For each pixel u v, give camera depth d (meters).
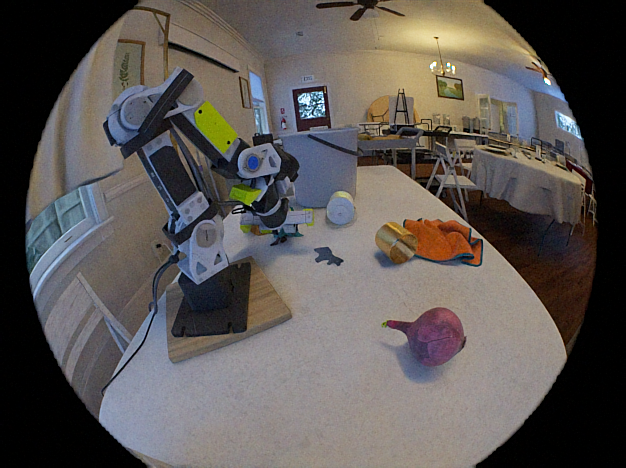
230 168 0.330
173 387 0.226
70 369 0.211
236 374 0.257
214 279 0.321
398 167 4.535
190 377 0.247
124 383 0.208
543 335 0.186
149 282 1.406
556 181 0.962
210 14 1.879
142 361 0.258
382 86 5.231
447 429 0.144
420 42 3.668
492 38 1.998
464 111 5.247
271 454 0.154
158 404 0.194
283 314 0.337
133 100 0.179
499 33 1.566
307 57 4.973
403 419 0.177
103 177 0.703
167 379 0.237
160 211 1.628
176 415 0.185
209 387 0.235
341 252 0.506
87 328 0.383
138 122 0.195
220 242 0.331
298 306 0.371
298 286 0.419
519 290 0.293
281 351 0.291
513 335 0.221
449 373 0.213
